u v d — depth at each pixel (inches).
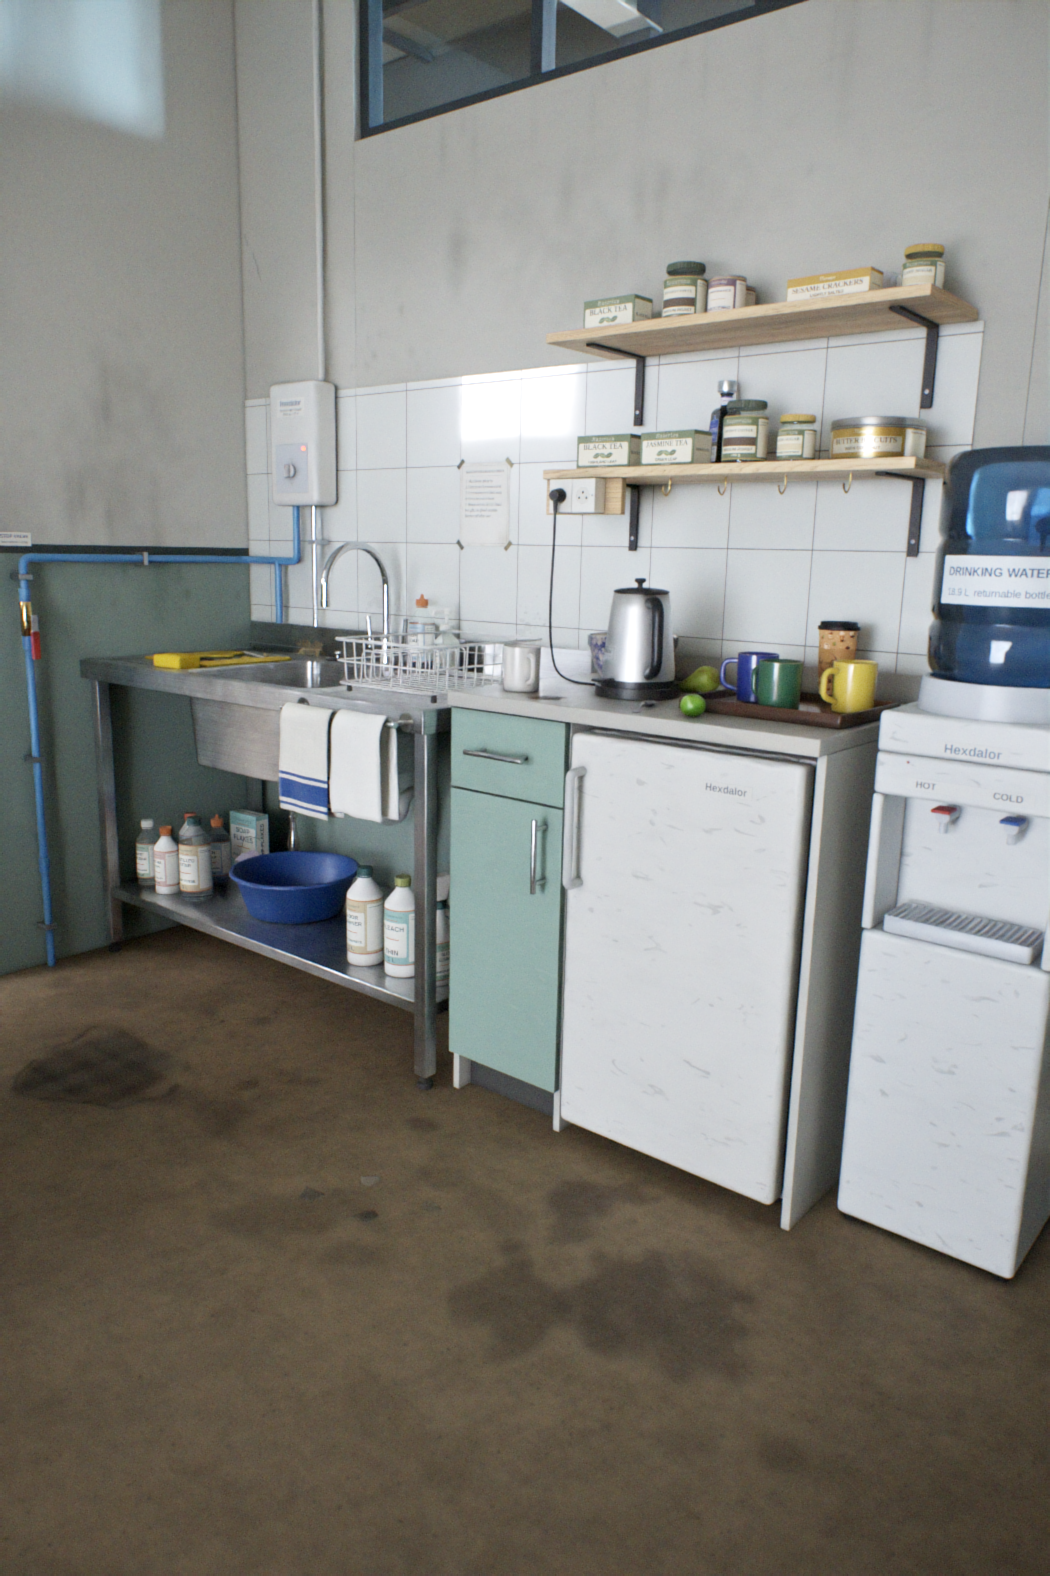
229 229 128.44
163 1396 61.53
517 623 111.67
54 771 121.62
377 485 121.30
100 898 128.34
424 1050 95.99
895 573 86.70
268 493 133.15
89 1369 63.42
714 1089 78.98
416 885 93.49
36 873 121.77
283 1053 103.34
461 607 116.15
